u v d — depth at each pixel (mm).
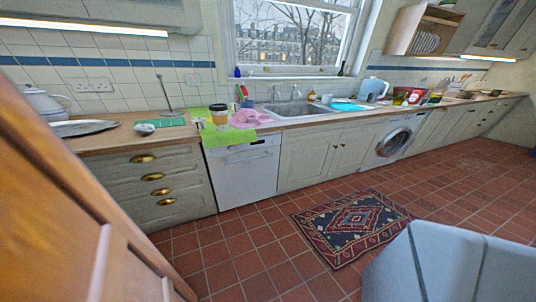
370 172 1981
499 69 2735
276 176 1310
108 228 330
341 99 1711
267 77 1468
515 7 1684
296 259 1086
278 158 1199
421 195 1653
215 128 901
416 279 549
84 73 965
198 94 1268
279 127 1002
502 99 2227
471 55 1934
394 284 656
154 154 839
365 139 1532
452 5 1532
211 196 1166
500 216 1446
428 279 501
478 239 433
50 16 654
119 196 893
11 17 622
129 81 1065
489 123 2746
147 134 831
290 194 1616
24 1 591
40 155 234
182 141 814
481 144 2790
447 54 2072
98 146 707
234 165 1073
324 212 1426
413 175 1950
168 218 1126
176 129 900
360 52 1695
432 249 528
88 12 660
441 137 2256
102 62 967
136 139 778
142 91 1121
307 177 1527
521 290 391
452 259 447
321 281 980
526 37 2114
